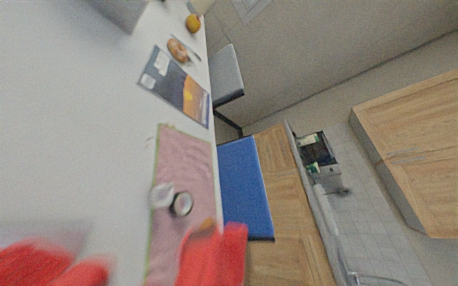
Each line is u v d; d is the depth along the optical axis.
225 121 2.265
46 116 0.210
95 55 0.295
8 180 0.168
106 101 0.283
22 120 0.191
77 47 0.273
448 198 0.905
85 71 0.271
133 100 0.331
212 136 0.547
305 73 1.536
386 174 1.171
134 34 0.400
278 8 0.983
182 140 0.412
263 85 1.635
